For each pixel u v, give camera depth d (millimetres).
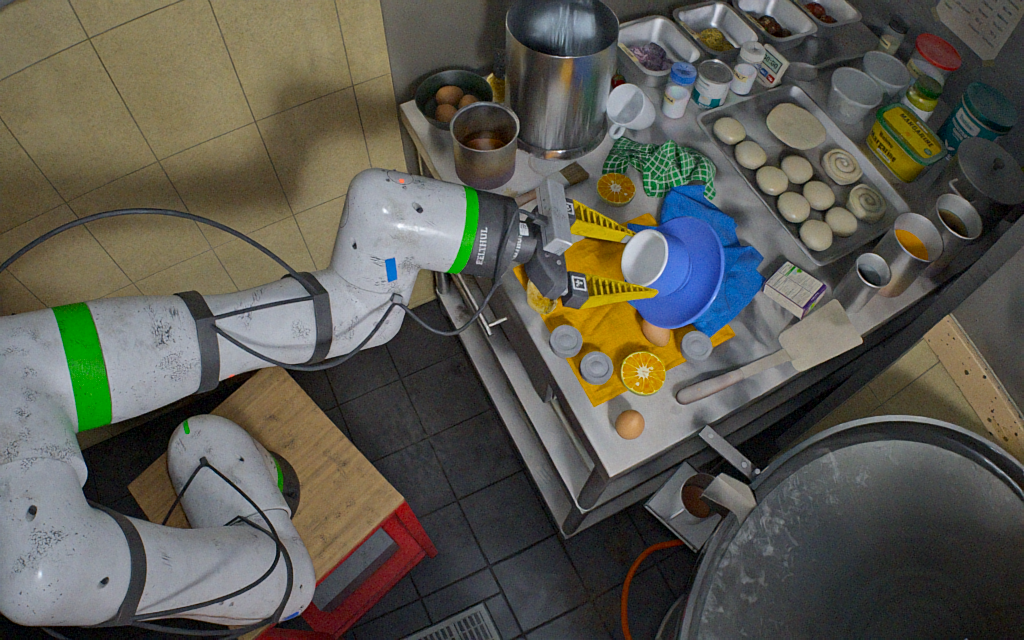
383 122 1328
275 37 1036
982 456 903
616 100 1219
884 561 843
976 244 1147
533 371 1139
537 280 779
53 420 475
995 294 889
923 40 1247
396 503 1044
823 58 1395
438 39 1210
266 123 1181
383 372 1919
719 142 1245
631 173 1200
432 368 1928
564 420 1285
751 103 1290
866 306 1072
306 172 1340
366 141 1350
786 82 1344
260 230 1415
